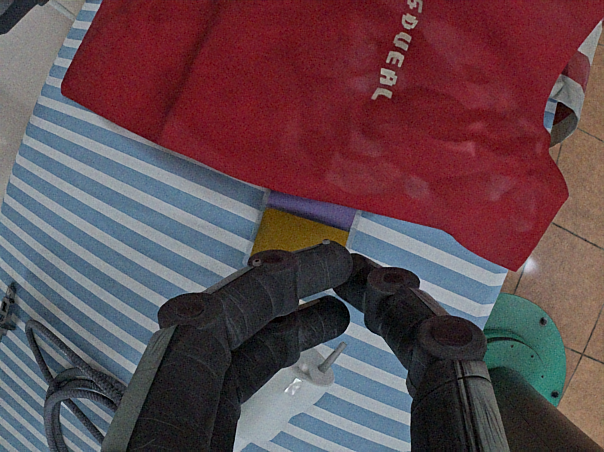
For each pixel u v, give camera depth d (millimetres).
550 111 178
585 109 924
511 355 827
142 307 221
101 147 234
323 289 123
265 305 103
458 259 185
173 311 90
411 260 190
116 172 230
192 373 71
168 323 86
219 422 86
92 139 236
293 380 163
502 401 663
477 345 87
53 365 238
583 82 160
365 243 196
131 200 226
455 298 185
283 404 167
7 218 255
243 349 110
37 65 337
